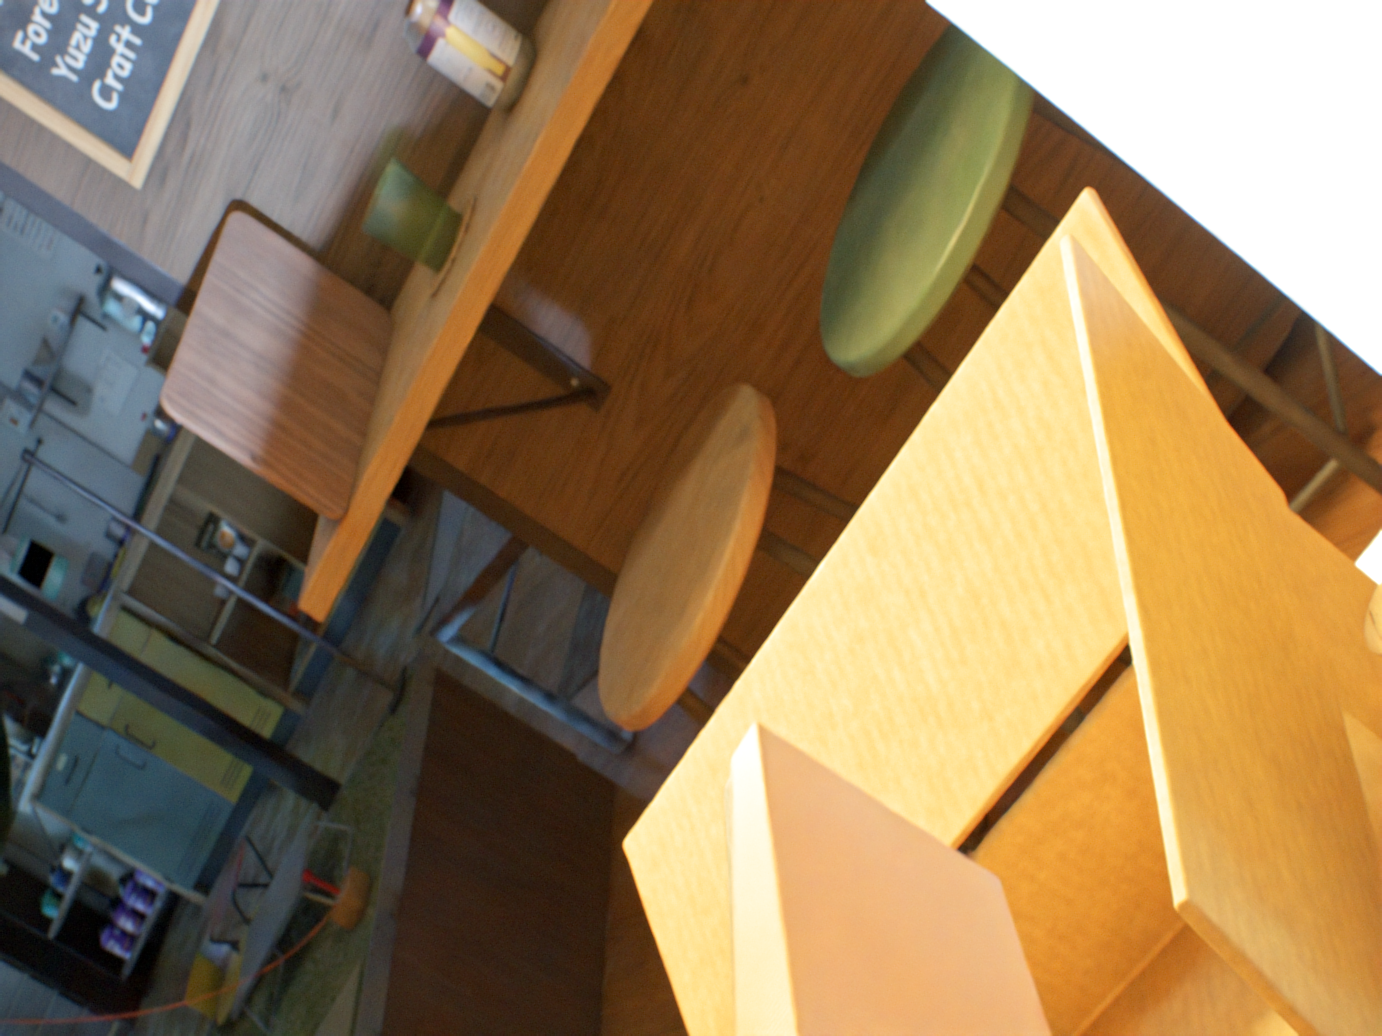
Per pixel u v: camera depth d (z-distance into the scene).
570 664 3.691
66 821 7.505
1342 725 0.386
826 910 0.109
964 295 2.049
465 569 3.514
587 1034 3.250
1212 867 0.294
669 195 1.996
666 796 0.600
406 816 3.295
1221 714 0.331
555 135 1.614
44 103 1.933
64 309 7.048
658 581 1.863
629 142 1.967
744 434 1.798
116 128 1.951
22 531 7.521
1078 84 0.247
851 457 2.149
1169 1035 0.501
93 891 8.482
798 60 1.922
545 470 2.160
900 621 0.529
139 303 6.769
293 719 7.281
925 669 0.521
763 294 2.051
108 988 8.317
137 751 7.301
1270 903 0.306
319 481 1.791
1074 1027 0.538
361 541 1.816
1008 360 0.505
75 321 6.991
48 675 7.573
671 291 2.050
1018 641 0.496
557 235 2.019
